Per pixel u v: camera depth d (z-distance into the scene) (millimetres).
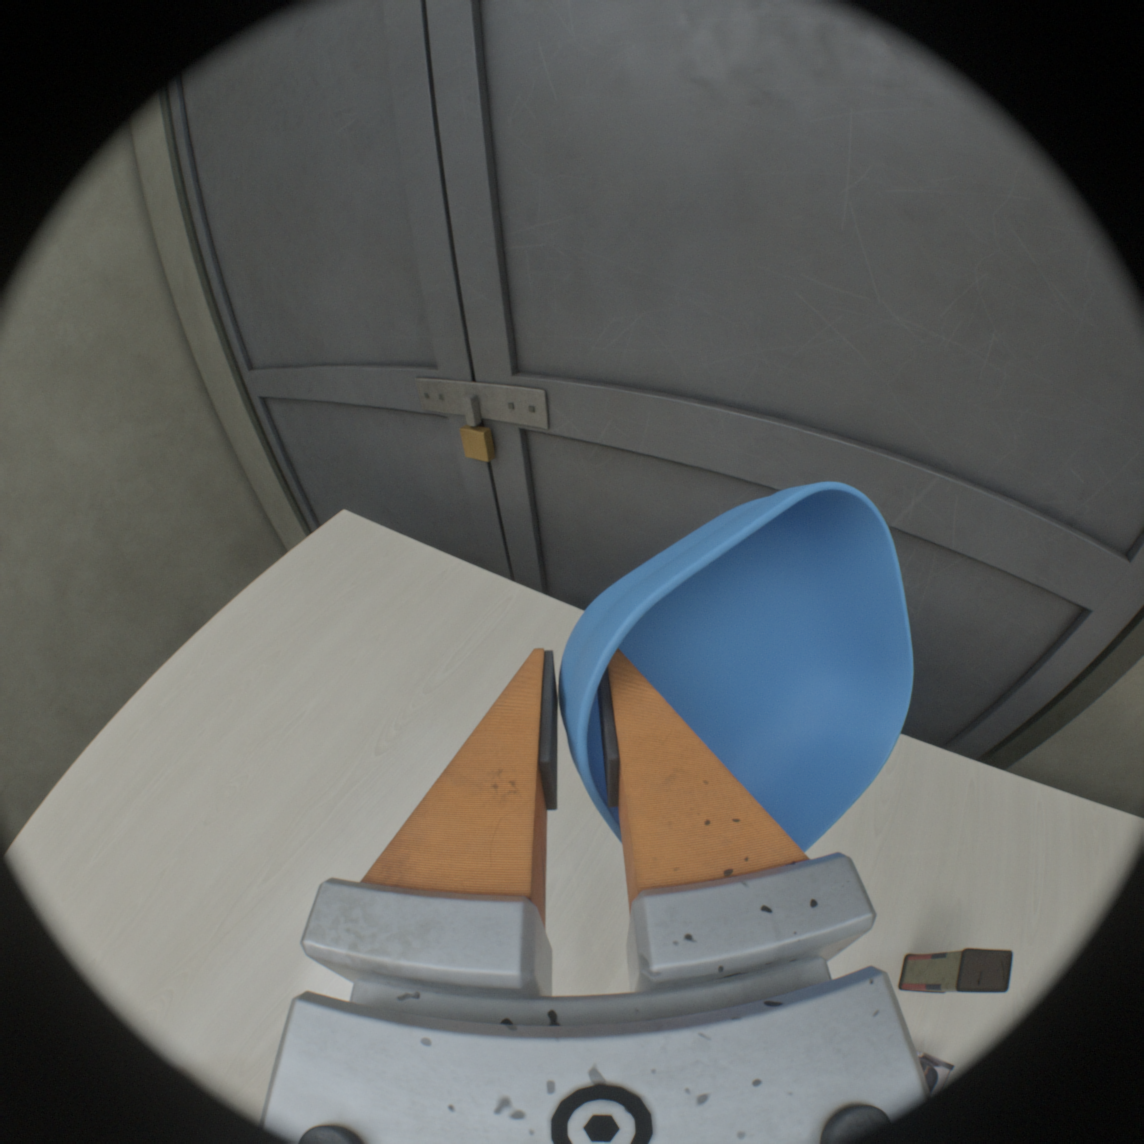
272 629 533
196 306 825
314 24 203
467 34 197
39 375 578
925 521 321
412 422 635
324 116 312
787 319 298
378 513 893
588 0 157
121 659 1069
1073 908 167
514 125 272
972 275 187
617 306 368
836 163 191
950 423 268
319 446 851
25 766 675
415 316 490
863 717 119
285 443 944
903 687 108
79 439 773
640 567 98
